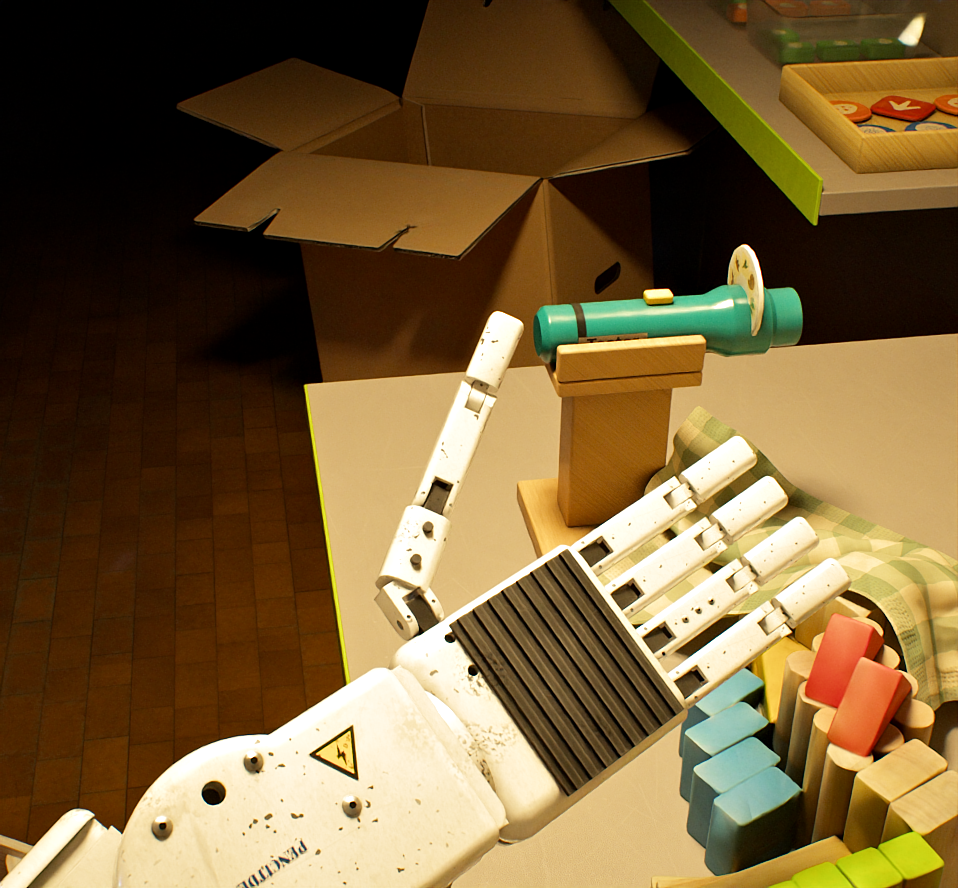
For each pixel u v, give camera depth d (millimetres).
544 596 528
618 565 865
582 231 2056
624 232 2169
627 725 515
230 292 2857
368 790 435
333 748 437
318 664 1918
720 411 1035
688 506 568
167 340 2684
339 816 429
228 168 3415
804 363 1097
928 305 1638
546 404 1041
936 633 752
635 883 671
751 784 670
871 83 1431
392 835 432
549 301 2025
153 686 1879
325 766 435
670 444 997
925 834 593
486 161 2356
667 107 2119
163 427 2423
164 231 3103
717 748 690
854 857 581
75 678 1890
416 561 524
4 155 3472
